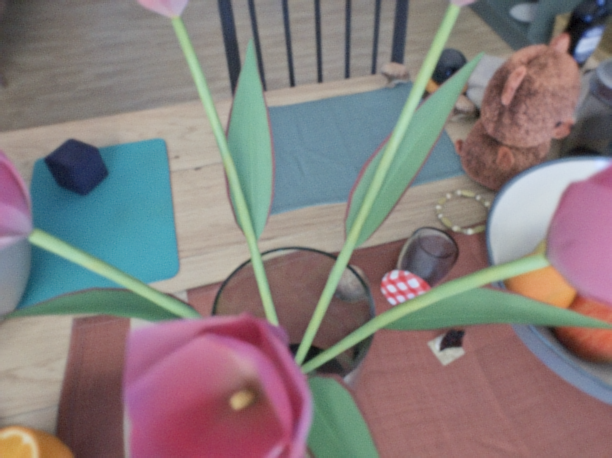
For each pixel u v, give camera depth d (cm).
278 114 70.5
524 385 44.0
